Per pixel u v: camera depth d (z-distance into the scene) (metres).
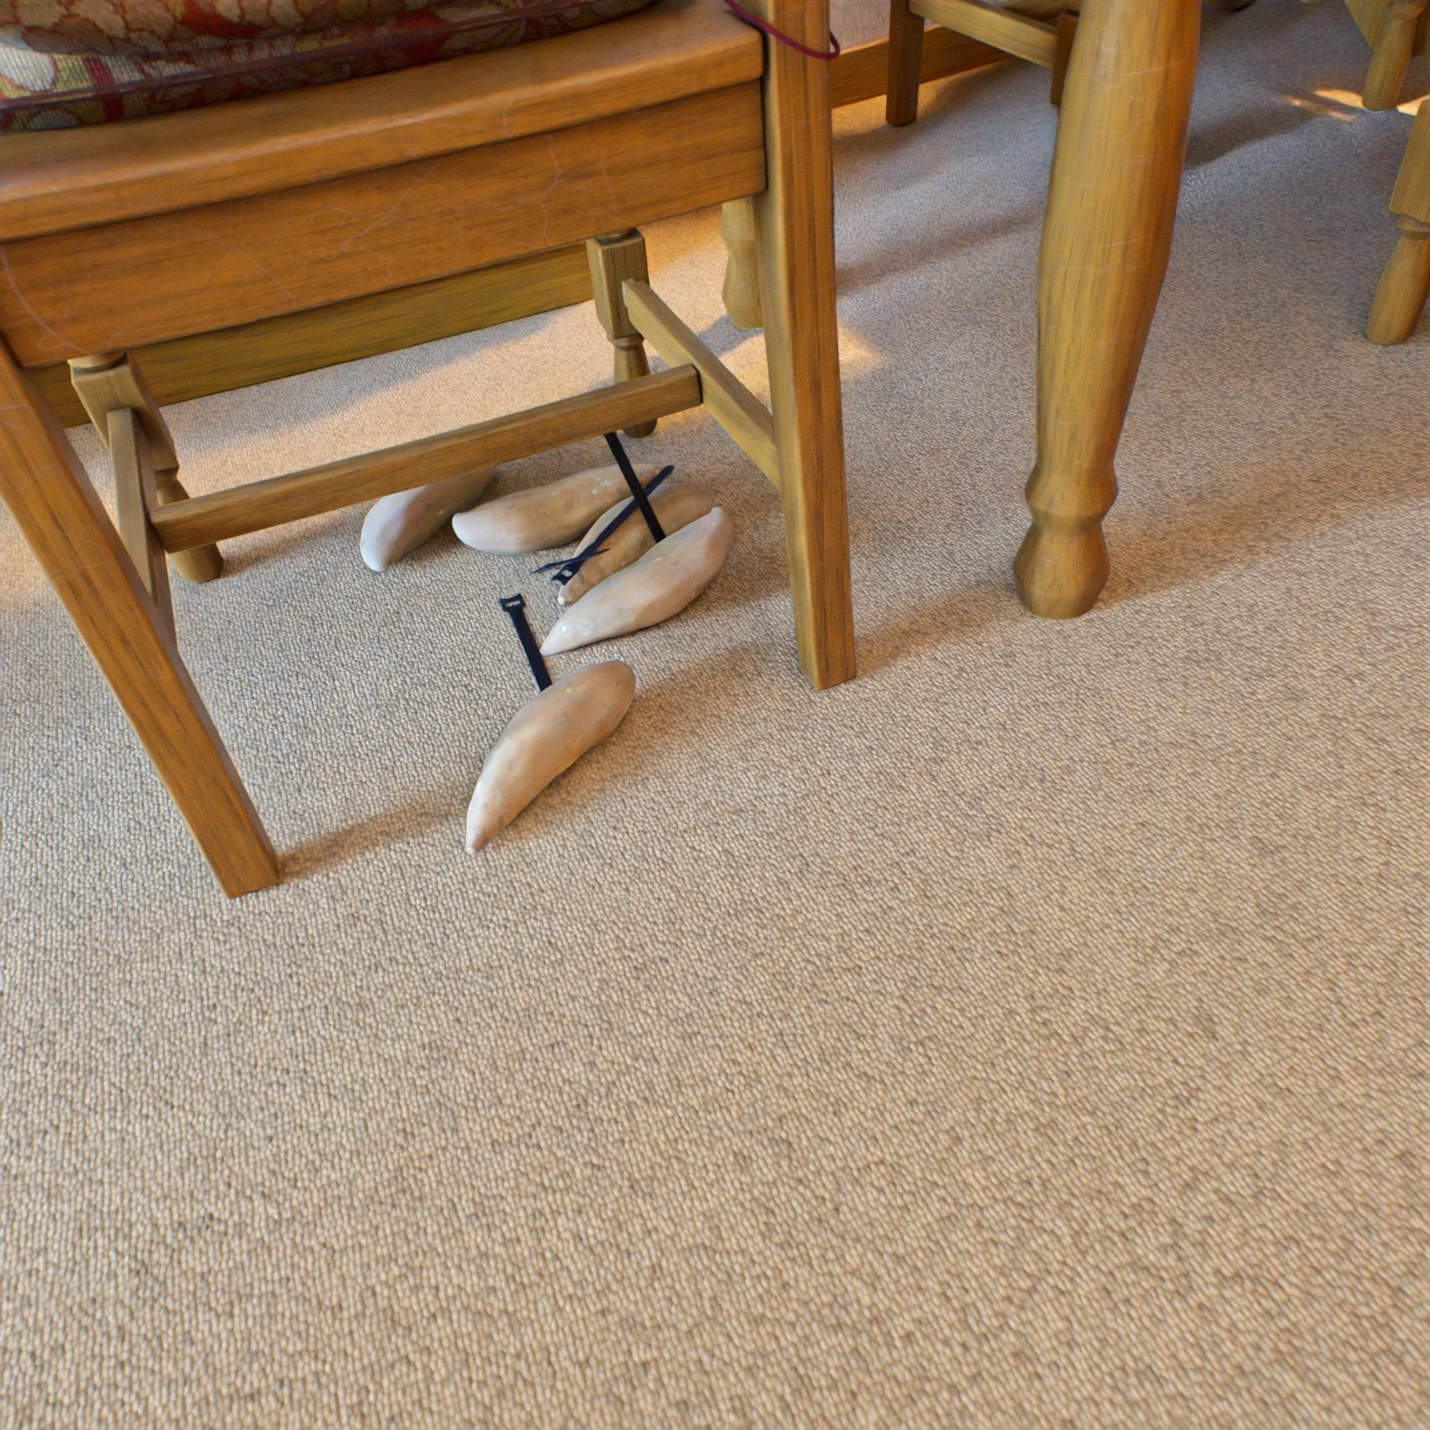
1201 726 0.874
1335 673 0.900
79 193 0.590
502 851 0.855
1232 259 1.391
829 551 0.867
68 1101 0.750
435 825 0.881
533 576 1.097
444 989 0.775
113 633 0.714
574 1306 0.627
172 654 0.749
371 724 0.970
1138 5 0.697
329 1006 0.776
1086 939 0.753
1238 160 1.581
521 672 0.999
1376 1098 0.667
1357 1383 0.574
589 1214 0.660
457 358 1.433
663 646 1.004
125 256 0.621
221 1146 0.715
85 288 0.623
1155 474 1.108
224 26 0.608
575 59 0.657
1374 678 0.892
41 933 0.848
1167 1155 0.653
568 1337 0.617
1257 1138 0.656
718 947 0.775
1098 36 0.714
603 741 0.927
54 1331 0.653
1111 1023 0.710
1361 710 0.871
